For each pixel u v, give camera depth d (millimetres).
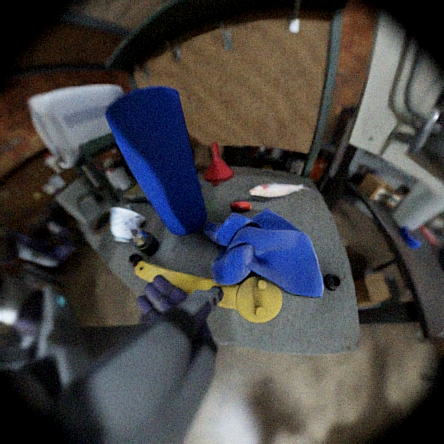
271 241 136
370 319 78
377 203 150
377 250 677
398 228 87
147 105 62
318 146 246
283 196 283
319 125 197
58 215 979
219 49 107
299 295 126
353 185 213
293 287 126
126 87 1048
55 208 728
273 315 106
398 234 80
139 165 106
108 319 594
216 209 271
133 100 52
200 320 54
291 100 182
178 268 179
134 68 139
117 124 64
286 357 400
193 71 171
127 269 180
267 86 174
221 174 353
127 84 994
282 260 165
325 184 1467
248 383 318
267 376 333
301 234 169
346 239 904
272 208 254
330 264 144
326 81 93
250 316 110
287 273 147
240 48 97
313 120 198
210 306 69
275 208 253
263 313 102
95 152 247
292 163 1450
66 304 128
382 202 145
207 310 64
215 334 108
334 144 1136
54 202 834
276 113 230
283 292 135
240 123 294
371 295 271
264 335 100
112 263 190
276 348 85
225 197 300
